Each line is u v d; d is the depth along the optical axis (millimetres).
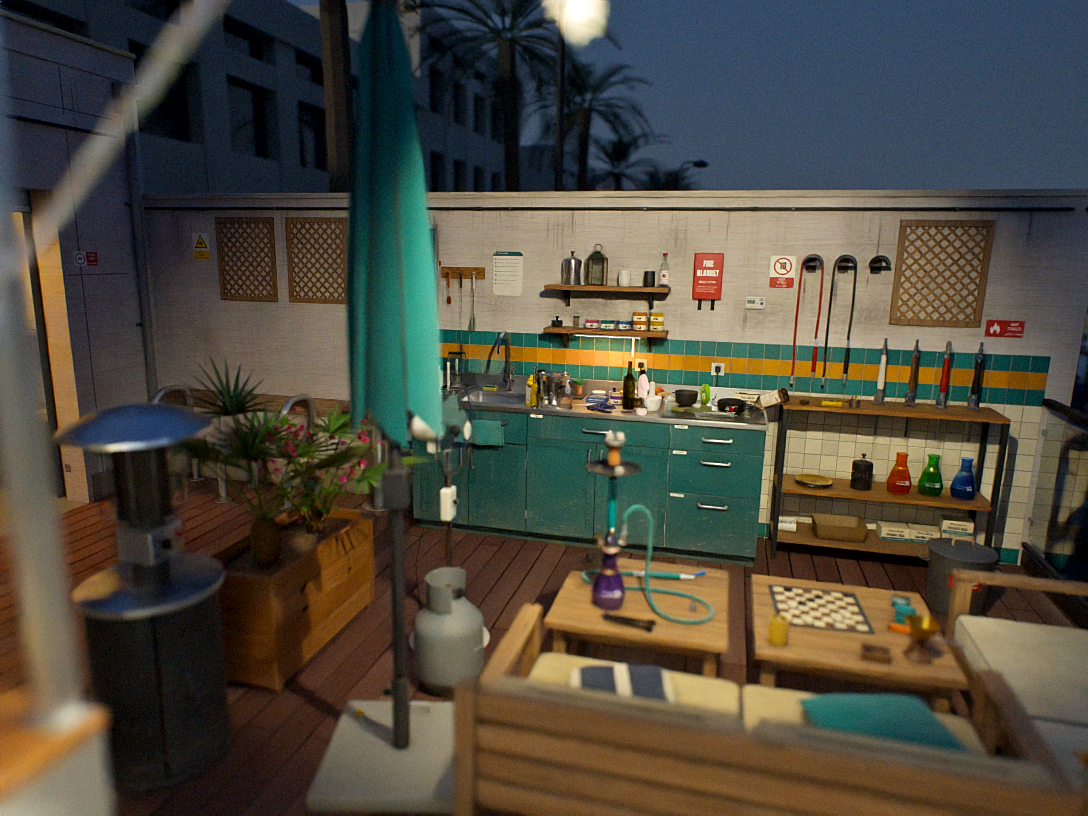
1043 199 4115
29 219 5039
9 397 936
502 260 4994
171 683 2463
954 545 3842
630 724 1903
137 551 2464
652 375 4880
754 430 4185
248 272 5524
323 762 2574
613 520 2922
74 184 863
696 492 4343
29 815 974
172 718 2485
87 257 5169
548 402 4606
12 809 949
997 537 4519
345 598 3565
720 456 4264
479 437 4550
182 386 5675
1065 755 2195
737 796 1864
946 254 4287
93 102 5132
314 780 2488
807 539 4496
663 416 4302
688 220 4631
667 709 1990
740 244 4578
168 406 2493
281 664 3064
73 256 5062
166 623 2419
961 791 1713
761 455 4202
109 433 2269
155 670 2544
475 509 4741
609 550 2933
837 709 2218
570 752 1966
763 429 4156
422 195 2257
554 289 4941
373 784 2470
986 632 2913
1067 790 1670
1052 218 4122
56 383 5192
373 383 2278
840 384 4582
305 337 5507
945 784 1719
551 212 4845
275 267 5441
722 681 2557
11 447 952
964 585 3058
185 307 5731
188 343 5789
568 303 4923
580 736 1976
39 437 971
